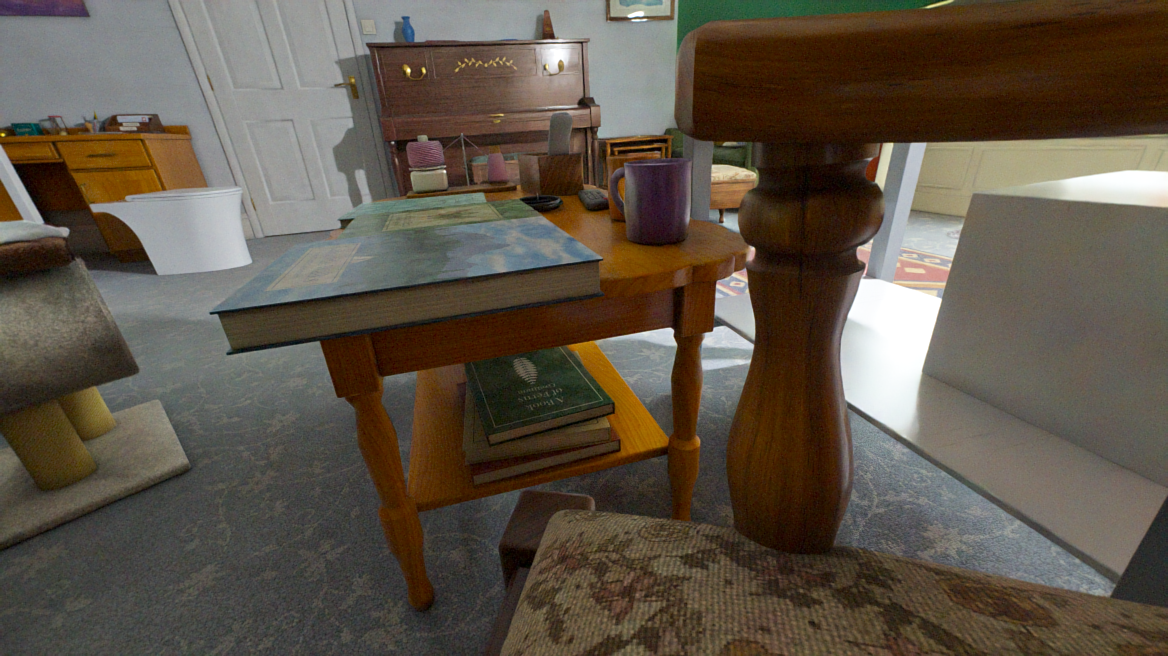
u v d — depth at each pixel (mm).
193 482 981
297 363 1481
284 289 362
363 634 655
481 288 372
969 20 118
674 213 540
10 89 2989
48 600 750
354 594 712
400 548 614
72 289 863
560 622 182
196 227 2586
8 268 800
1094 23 114
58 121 3095
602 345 1466
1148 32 113
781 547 204
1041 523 482
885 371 767
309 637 657
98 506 925
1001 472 548
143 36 3043
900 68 123
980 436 607
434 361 543
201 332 1789
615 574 198
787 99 131
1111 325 536
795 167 153
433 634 647
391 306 358
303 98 3362
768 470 192
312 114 3411
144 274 2705
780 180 159
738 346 1401
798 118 132
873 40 122
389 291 353
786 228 156
